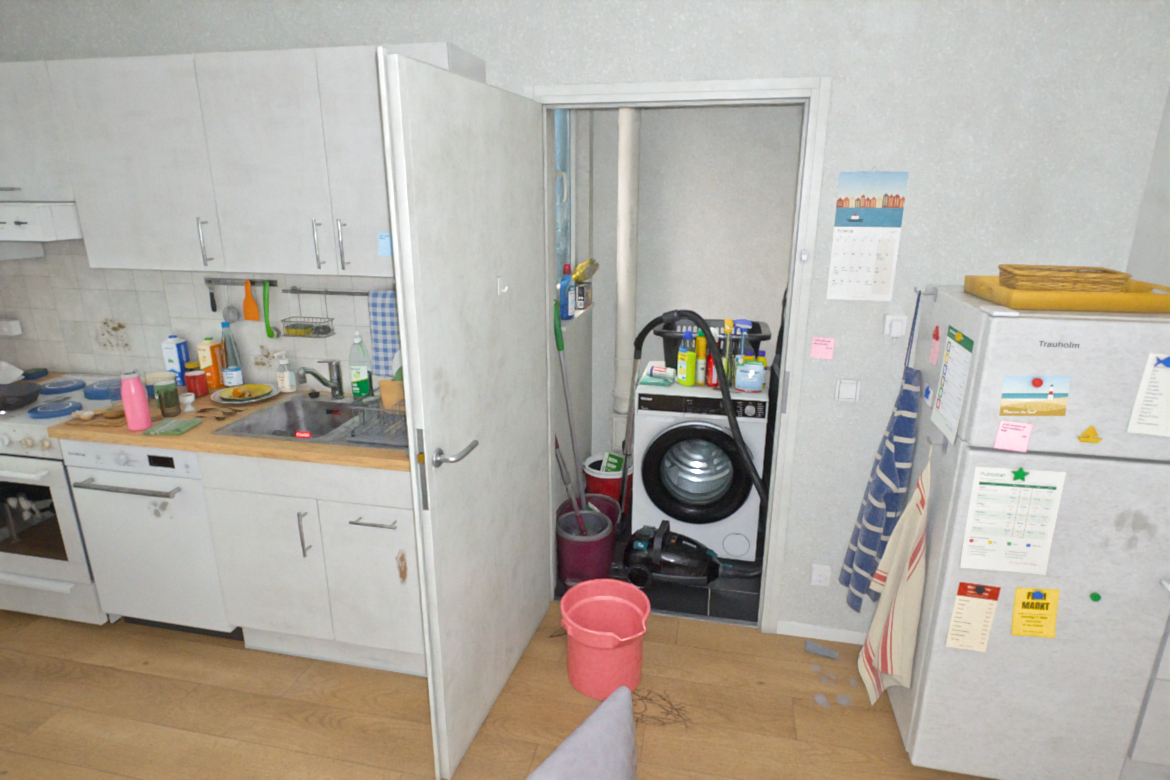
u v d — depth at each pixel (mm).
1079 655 1788
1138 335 1543
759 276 3432
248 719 2221
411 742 2130
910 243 2157
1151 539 1664
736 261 3436
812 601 2591
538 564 2613
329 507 2213
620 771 1257
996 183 2058
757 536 3334
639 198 3449
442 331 1707
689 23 2113
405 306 1578
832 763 2054
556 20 2194
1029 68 1957
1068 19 1905
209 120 2201
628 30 2156
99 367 3003
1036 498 1695
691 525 3152
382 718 2226
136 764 2047
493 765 2045
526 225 2195
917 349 2190
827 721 2216
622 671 2277
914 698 2003
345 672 2438
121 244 2412
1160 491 1628
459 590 1937
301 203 2215
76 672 2436
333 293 2592
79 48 2588
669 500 3095
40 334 3022
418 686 2370
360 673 2433
